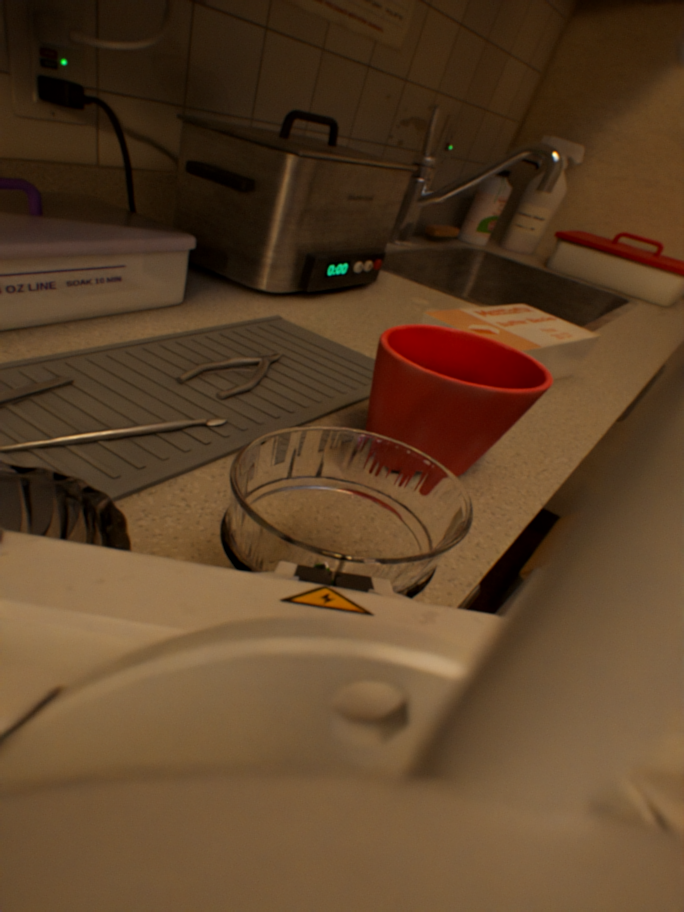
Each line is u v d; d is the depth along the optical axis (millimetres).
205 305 564
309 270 623
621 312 983
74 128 556
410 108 938
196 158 578
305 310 619
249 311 577
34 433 320
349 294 710
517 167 1331
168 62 586
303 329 560
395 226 1045
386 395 342
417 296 775
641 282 1119
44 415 338
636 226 1259
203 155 572
